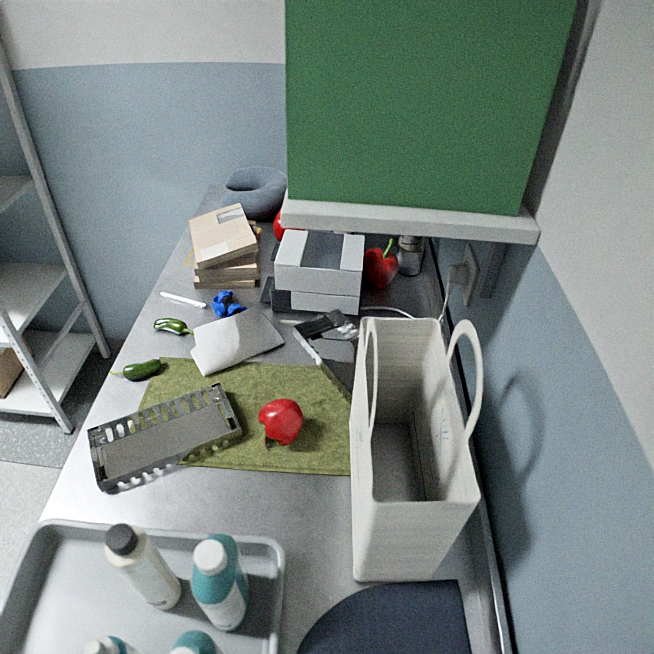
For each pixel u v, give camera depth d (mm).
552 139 491
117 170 1446
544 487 470
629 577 309
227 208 1119
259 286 1044
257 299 1008
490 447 649
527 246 557
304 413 778
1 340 1365
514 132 467
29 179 1407
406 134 477
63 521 567
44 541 568
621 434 344
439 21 399
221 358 825
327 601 557
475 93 442
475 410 448
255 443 728
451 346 544
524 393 544
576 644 364
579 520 393
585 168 420
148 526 617
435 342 625
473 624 538
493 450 636
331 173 513
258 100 1290
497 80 432
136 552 426
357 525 564
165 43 1181
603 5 370
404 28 406
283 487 677
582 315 421
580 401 413
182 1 1107
